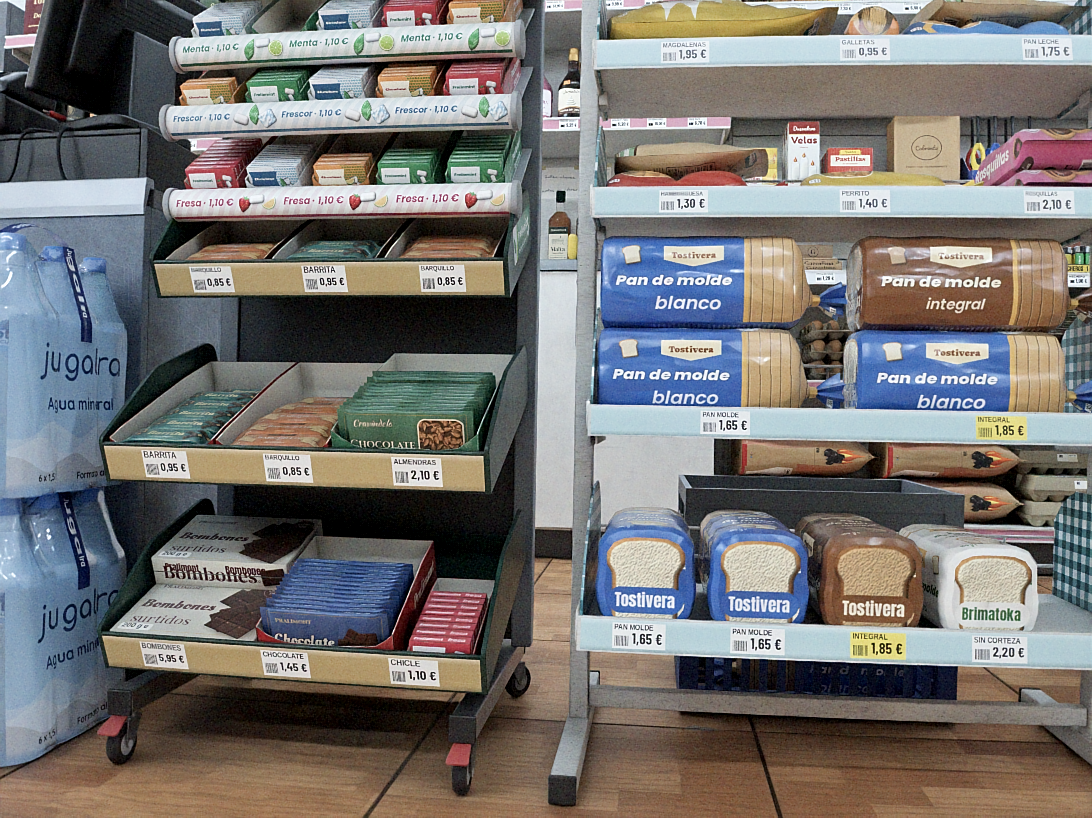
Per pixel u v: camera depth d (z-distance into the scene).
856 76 1.109
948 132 2.577
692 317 1.094
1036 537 1.219
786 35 1.083
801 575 0.964
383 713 1.285
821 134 2.885
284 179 1.208
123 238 1.305
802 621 0.970
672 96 1.201
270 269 1.151
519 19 1.276
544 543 2.719
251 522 1.250
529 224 1.283
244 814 0.945
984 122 2.821
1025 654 0.922
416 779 1.054
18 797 0.958
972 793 1.025
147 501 1.325
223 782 1.026
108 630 1.078
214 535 1.214
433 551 1.198
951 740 1.200
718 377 1.077
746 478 1.583
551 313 2.667
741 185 1.078
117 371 1.233
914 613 0.948
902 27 2.660
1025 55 1.018
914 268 1.051
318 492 1.367
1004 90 1.135
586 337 1.187
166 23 1.488
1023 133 1.054
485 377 1.134
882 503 1.276
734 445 2.783
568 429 2.658
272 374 1.308
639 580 0.985
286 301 1.376
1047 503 2.497
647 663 1.575
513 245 1.148
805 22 1.072
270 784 1.026
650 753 1.151
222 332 1.382
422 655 1.014
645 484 2.630
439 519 1.344
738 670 1.366
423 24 1.190
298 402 1.271
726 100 1.211
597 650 0.977
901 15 2.579
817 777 1.075
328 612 1.025
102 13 1.382
